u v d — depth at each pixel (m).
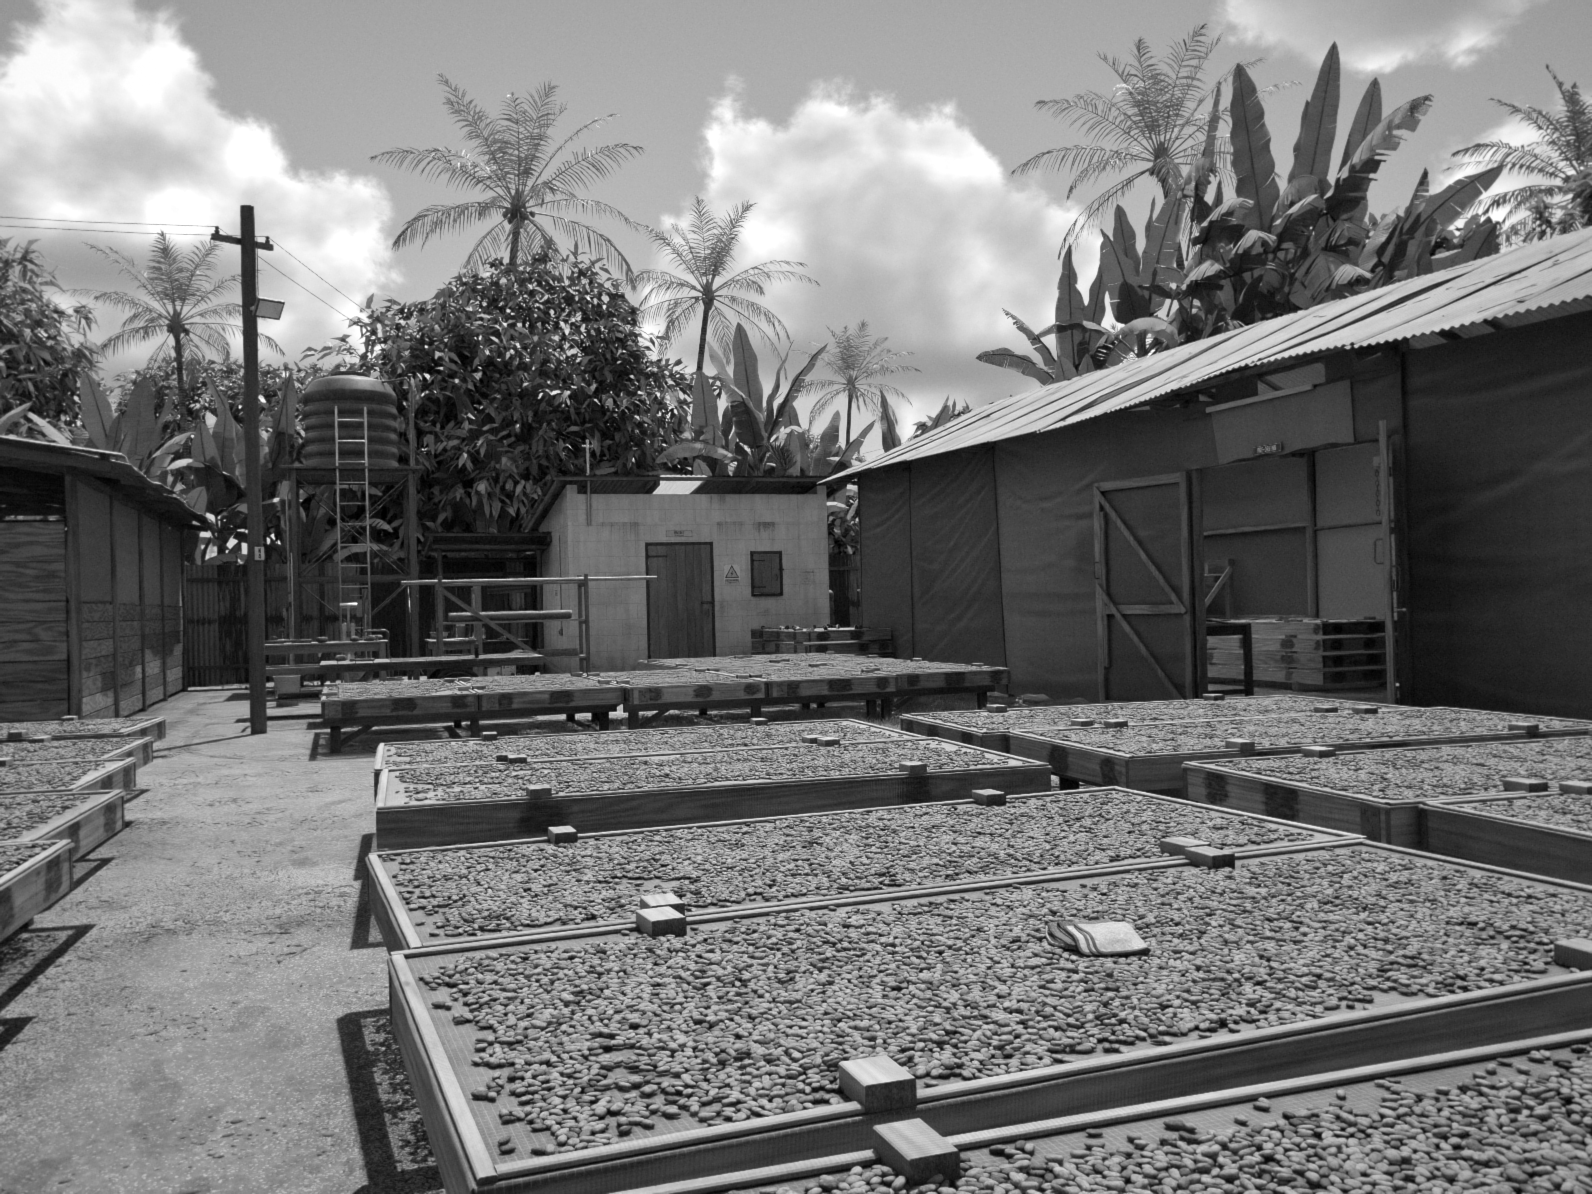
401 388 28.861
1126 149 43.075
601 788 4.950
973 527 15.454
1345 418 9.652
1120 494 12.141
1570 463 7.972
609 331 29.711
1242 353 11.893
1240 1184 1.558
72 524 12.033
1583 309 11.283
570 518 19.398
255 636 12.617
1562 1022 2.299
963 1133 1.868
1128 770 5.411
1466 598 8.725
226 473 25.708
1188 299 25.183
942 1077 1.953
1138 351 27.149
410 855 3.851
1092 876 3.312
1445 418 8.849
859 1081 1.839
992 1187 1.558
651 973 2.521
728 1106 1.865
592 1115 1.834
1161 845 3.568
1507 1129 1.679
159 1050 3.437
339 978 4.071
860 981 2.432
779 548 20.408
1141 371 14.466
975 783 5.227
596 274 31.173
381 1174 2.641
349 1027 3.586
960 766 5.331
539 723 12.944
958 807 4.374
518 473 27.581
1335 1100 1.825
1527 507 8.256
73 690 12.007
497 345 28.540
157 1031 3.589
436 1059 2.058
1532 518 8.224
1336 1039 2.116
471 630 22.038
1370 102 20.378
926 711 12.349
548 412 27.929
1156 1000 2.250
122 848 6.482
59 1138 2.869
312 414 19.713
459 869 3.590
